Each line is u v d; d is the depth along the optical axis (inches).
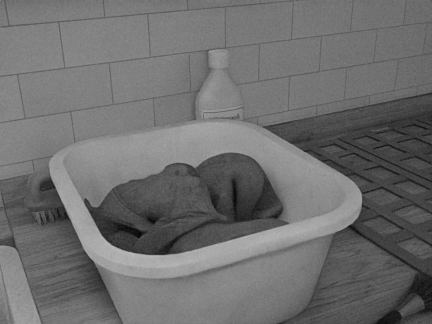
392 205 33.80
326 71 43.57
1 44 31.44
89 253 19.82
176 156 32.04
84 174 29.36
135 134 30.64
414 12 45.65
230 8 37.47
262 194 29.50
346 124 46.33
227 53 34.89
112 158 30.38
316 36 41.81
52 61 33.16
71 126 35.28
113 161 30.44
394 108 48.37
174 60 36.95
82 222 21.35
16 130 33.70
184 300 20.49
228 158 30.20
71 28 32.95
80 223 21.28
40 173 32.21
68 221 33.15
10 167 34.40
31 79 32.97
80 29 33.23
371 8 43.32
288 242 20.25
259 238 19.95
